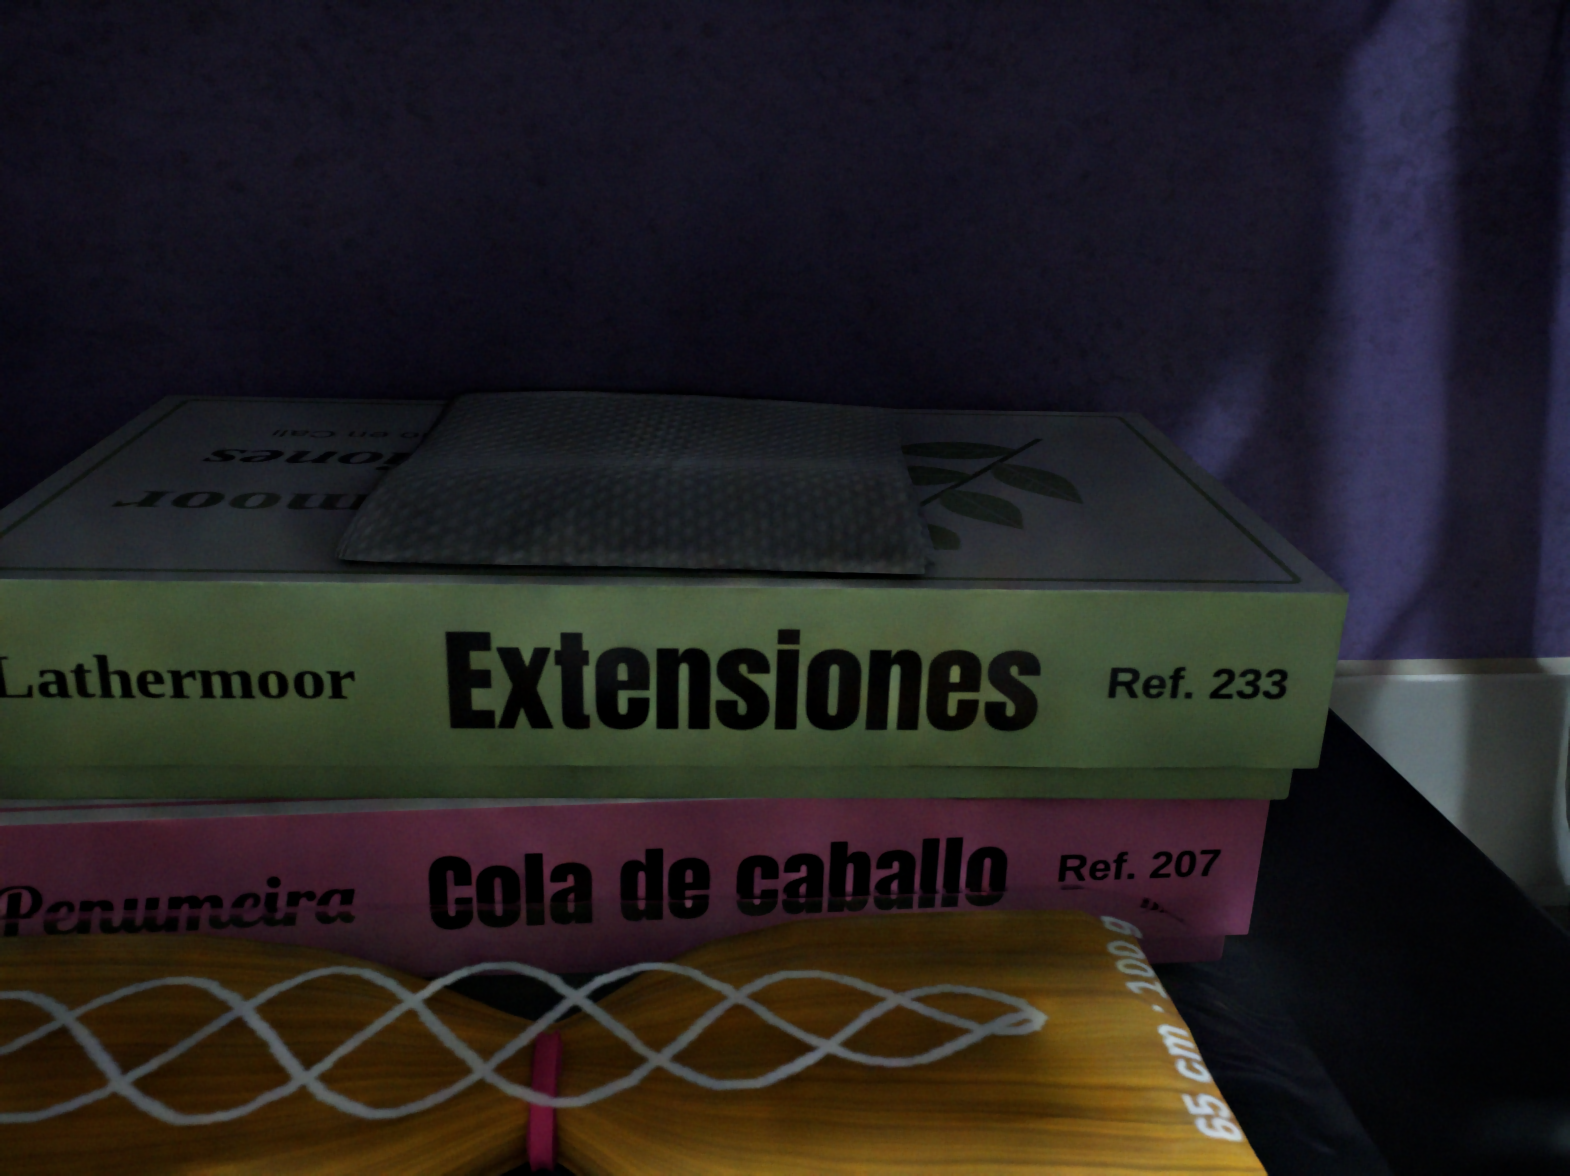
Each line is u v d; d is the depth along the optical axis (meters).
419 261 0.517
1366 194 0.544
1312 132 0.534
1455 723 0.622
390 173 0.505
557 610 0.348
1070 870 0.393
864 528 0.360
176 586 0.341
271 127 0.496
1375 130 0.536
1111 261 0.543
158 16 0.481
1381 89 0.531
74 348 0.515
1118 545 0.386
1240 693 0.365
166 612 0.343
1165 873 0.397
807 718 0.361
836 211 0.526
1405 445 0.581
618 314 0.530
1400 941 0.428
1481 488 0.592
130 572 0.345
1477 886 0.458
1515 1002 0.403
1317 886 0.454
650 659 0.353
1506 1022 0.395
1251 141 0.533
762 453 0.433
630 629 0.350
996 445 0.477
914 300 0.540
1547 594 0.612
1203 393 0.565
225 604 0.343
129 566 0.348
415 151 0.504
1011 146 0.524
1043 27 0.511
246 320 0.518
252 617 0.344
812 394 0.549
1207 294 0.551
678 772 0.369
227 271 0.511
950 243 0.534
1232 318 0.556
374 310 0.521
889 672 0.358
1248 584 0.361
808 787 0.373
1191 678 0.363
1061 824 0.388
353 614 0.345
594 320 0.530
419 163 0.505
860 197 0.525
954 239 0.534
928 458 0.460
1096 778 0.376
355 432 0.467
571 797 0.370
